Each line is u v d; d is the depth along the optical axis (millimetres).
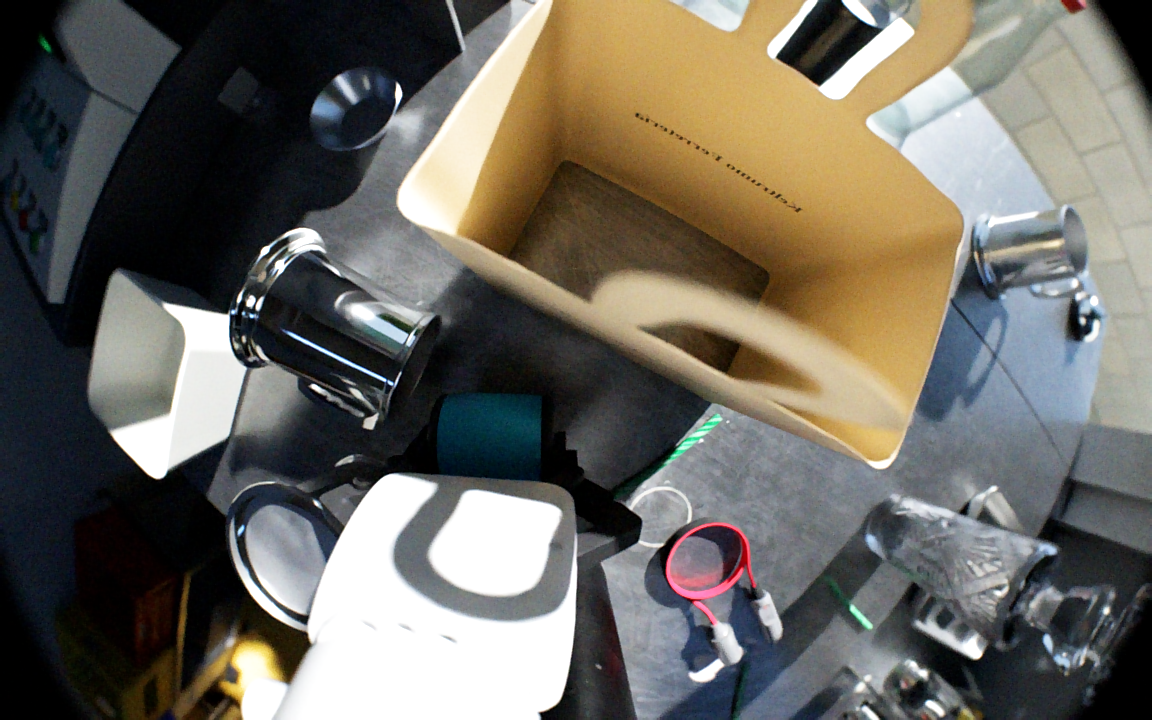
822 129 142
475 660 93
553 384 311
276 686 76
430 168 124
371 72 271
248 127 288
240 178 290
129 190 208
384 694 65
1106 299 976
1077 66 482
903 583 339
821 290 233
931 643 349
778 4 97
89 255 192
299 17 287
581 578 254
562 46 166
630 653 321
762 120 159
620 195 311
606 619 223
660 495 318
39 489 400
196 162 268
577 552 161
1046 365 350
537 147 226
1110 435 308
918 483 335
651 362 234
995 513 342
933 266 141
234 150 288
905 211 154
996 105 874
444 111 301
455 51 299
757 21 108
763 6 101
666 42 141
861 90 110
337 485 233
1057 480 360
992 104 886
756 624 328
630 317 103
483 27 300
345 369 220
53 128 134
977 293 336
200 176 282
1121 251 755
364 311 225
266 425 298
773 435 323
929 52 77
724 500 321
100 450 604
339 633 91
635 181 291
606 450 315
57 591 436
